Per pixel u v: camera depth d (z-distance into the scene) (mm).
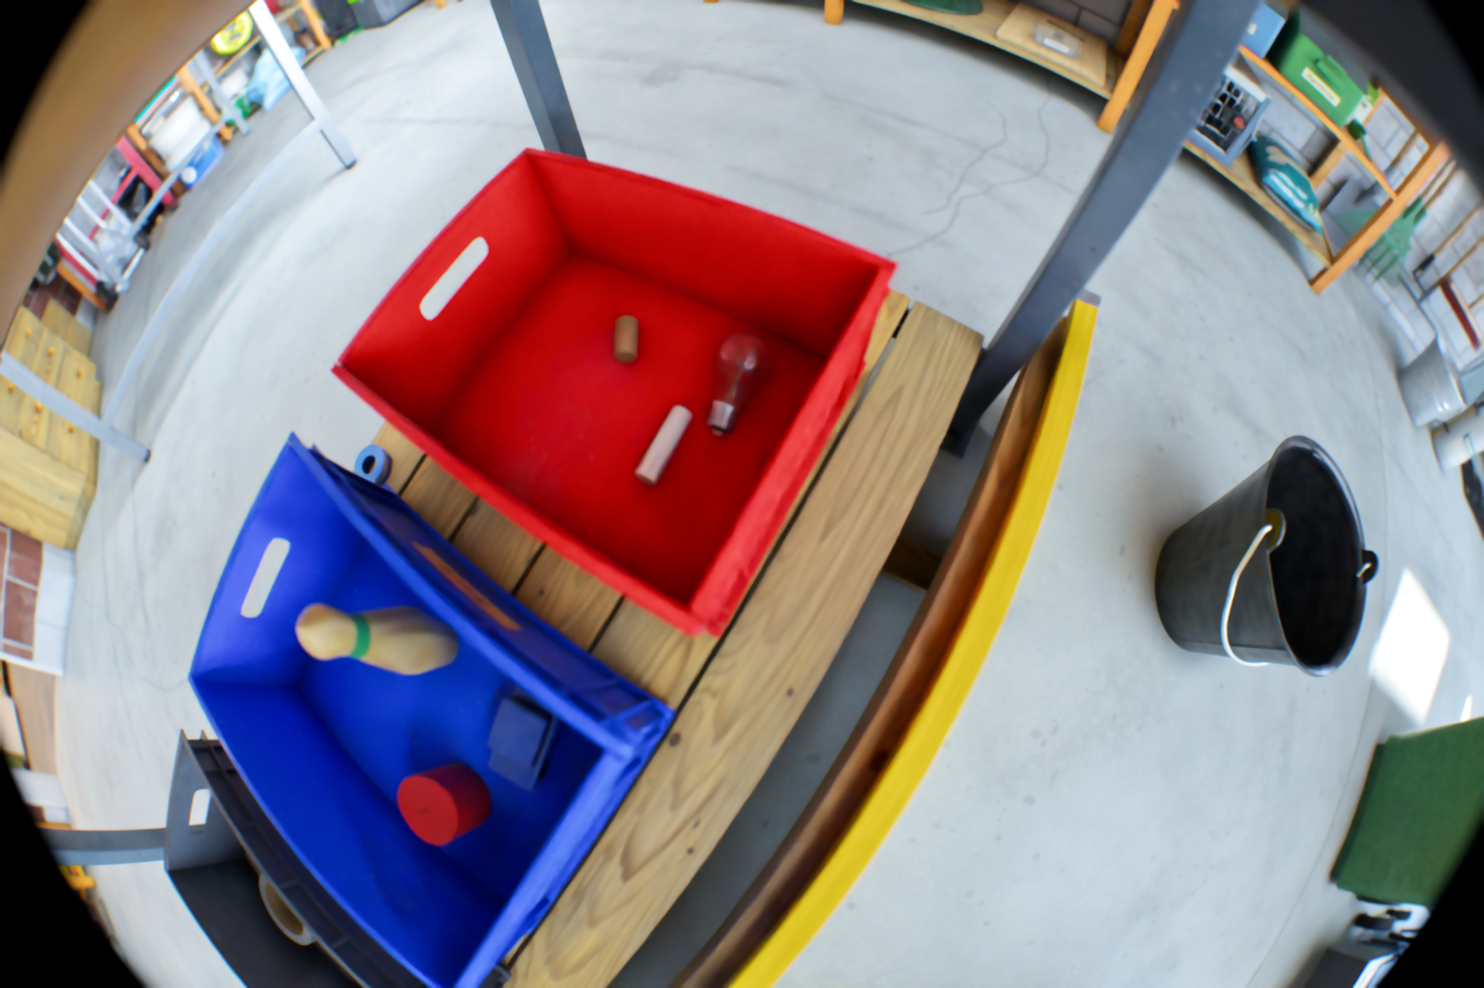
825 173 884
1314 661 330
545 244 537
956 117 972
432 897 269
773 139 926
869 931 457
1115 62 996
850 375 436
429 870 301
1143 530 635
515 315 552
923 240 821
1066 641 587
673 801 384
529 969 303
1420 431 681
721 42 1111
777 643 434
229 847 260
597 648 433
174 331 874
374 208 929
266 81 1354
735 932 301
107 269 867
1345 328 804
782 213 844
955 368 527
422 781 319
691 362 522
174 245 1093
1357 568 345
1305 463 422
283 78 1435
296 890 200
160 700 494
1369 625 518
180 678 525
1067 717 550
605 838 368
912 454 493
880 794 309
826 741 558
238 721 262
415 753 380
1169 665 561
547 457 489
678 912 473
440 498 484
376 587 440
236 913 188
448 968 199
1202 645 501
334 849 236
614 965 314
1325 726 465
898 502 477
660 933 460
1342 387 730
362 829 286
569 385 516
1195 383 724
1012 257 812
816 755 552
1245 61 668
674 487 476
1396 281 748
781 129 940
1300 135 768
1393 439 674
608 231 503
